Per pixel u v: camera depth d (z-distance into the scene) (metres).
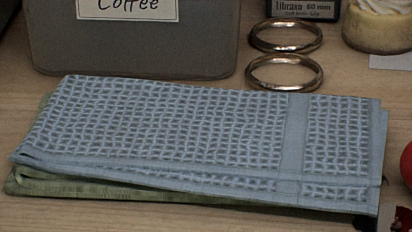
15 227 0.777
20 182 0.806
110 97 0.889
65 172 0.800
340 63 1.000
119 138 0.832
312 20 1.083
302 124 0.849
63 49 0.963
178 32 0.945
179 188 0.784
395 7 0.996
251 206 0.798
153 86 0.901
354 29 1.016
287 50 1.008
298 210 0.793
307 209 0.794
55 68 0.975
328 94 0.948
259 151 0.814
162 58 0.960
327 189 0.780
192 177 0.793
